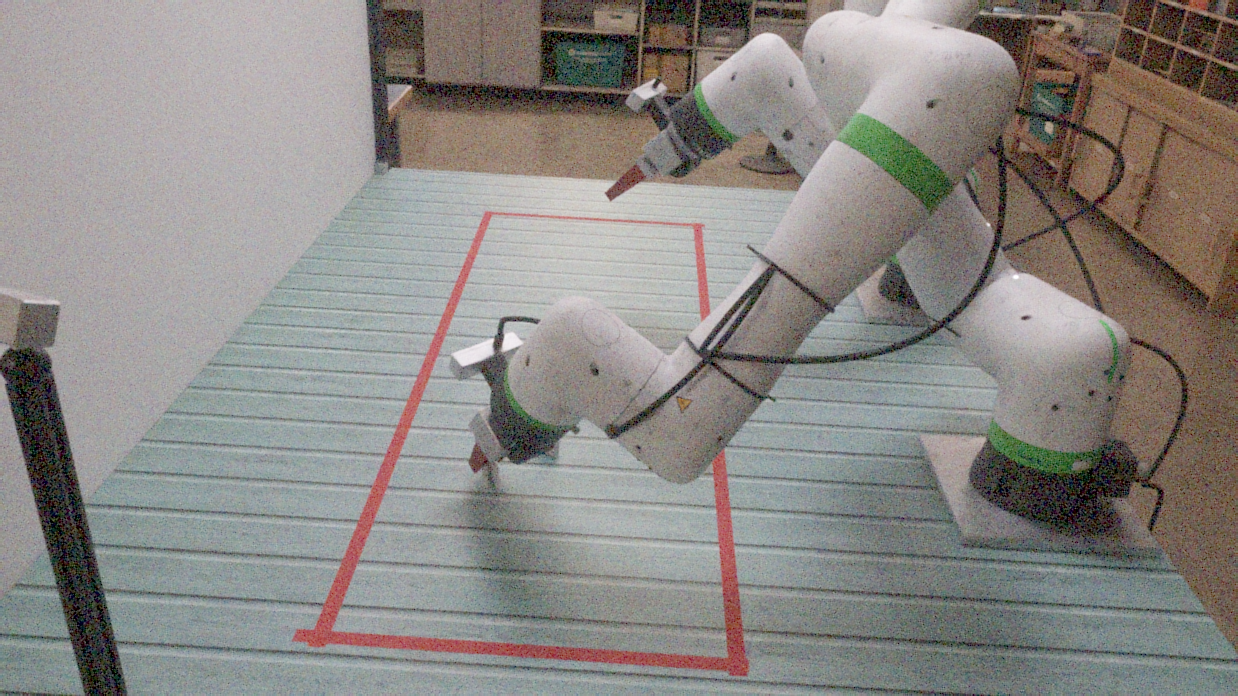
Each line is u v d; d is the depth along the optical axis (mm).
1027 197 5454
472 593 1100
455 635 1041
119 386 1273
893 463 1378
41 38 1066
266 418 1402
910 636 1073
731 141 1495
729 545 1198
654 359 1031
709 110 1460
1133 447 3147
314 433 1373
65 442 639
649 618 1078
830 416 1484
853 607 1110
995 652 1058
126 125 1252
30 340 584
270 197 1753
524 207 2253
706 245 2096
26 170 1054
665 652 1034
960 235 1256
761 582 1140
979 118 952
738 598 1114
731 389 1009
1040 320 1207
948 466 1351
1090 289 1274
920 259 1282
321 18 1967
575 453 1361
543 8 6795
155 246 1346
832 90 1115
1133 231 4792
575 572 1140
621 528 1217
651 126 6422
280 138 1784
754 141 6218
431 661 1007
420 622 1056
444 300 1784
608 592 1112
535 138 6029
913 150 954
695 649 1040
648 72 6812
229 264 1594
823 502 1287
